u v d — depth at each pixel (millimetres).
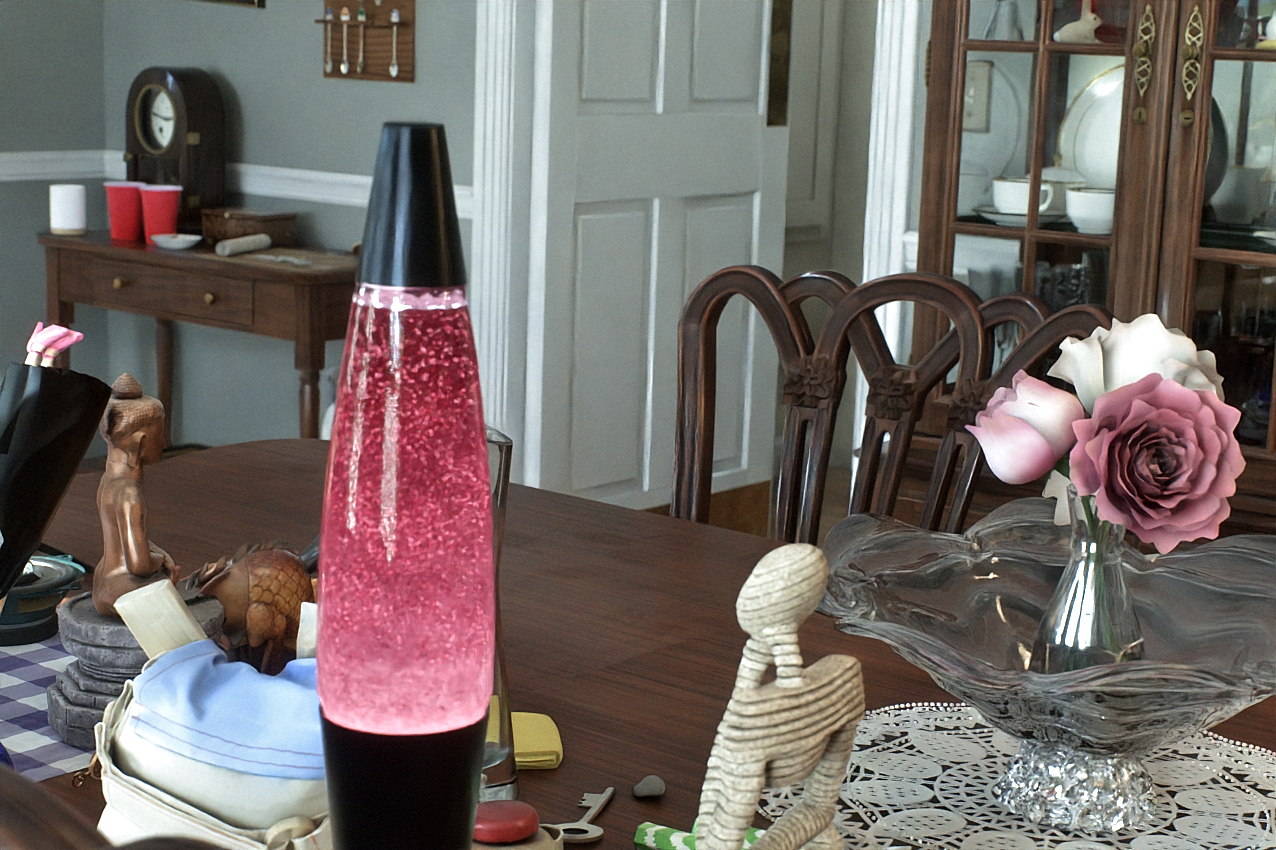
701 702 1506
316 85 4577
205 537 1932
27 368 1278
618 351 4514
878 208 3695
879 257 3710
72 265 4606
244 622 1510
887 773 1373
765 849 951
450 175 906
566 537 1982
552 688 1526
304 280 4104
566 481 4454
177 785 1105
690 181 4612
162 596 1153
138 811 1103
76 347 5087
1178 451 1186
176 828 1092
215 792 1096
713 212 4702
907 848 1243
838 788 978
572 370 4417
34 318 4981
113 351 5146
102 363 5154
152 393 5069
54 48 4916
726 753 905
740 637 1673
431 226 895
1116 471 1189
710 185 4669
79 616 1374
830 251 6155
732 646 1647
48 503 1312
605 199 4399
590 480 4504
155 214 4496
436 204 897
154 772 1111
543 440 4358
